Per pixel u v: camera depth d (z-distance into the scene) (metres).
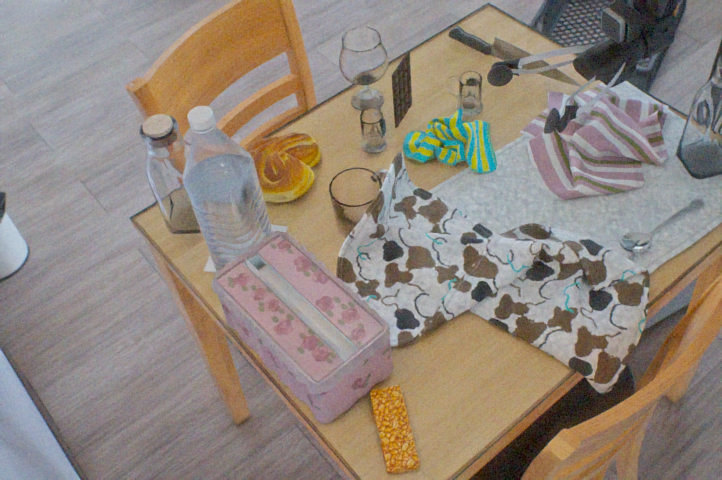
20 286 2.214
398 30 2.819
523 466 1.298
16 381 1.814
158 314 2.115
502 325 1.136
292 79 1.699
